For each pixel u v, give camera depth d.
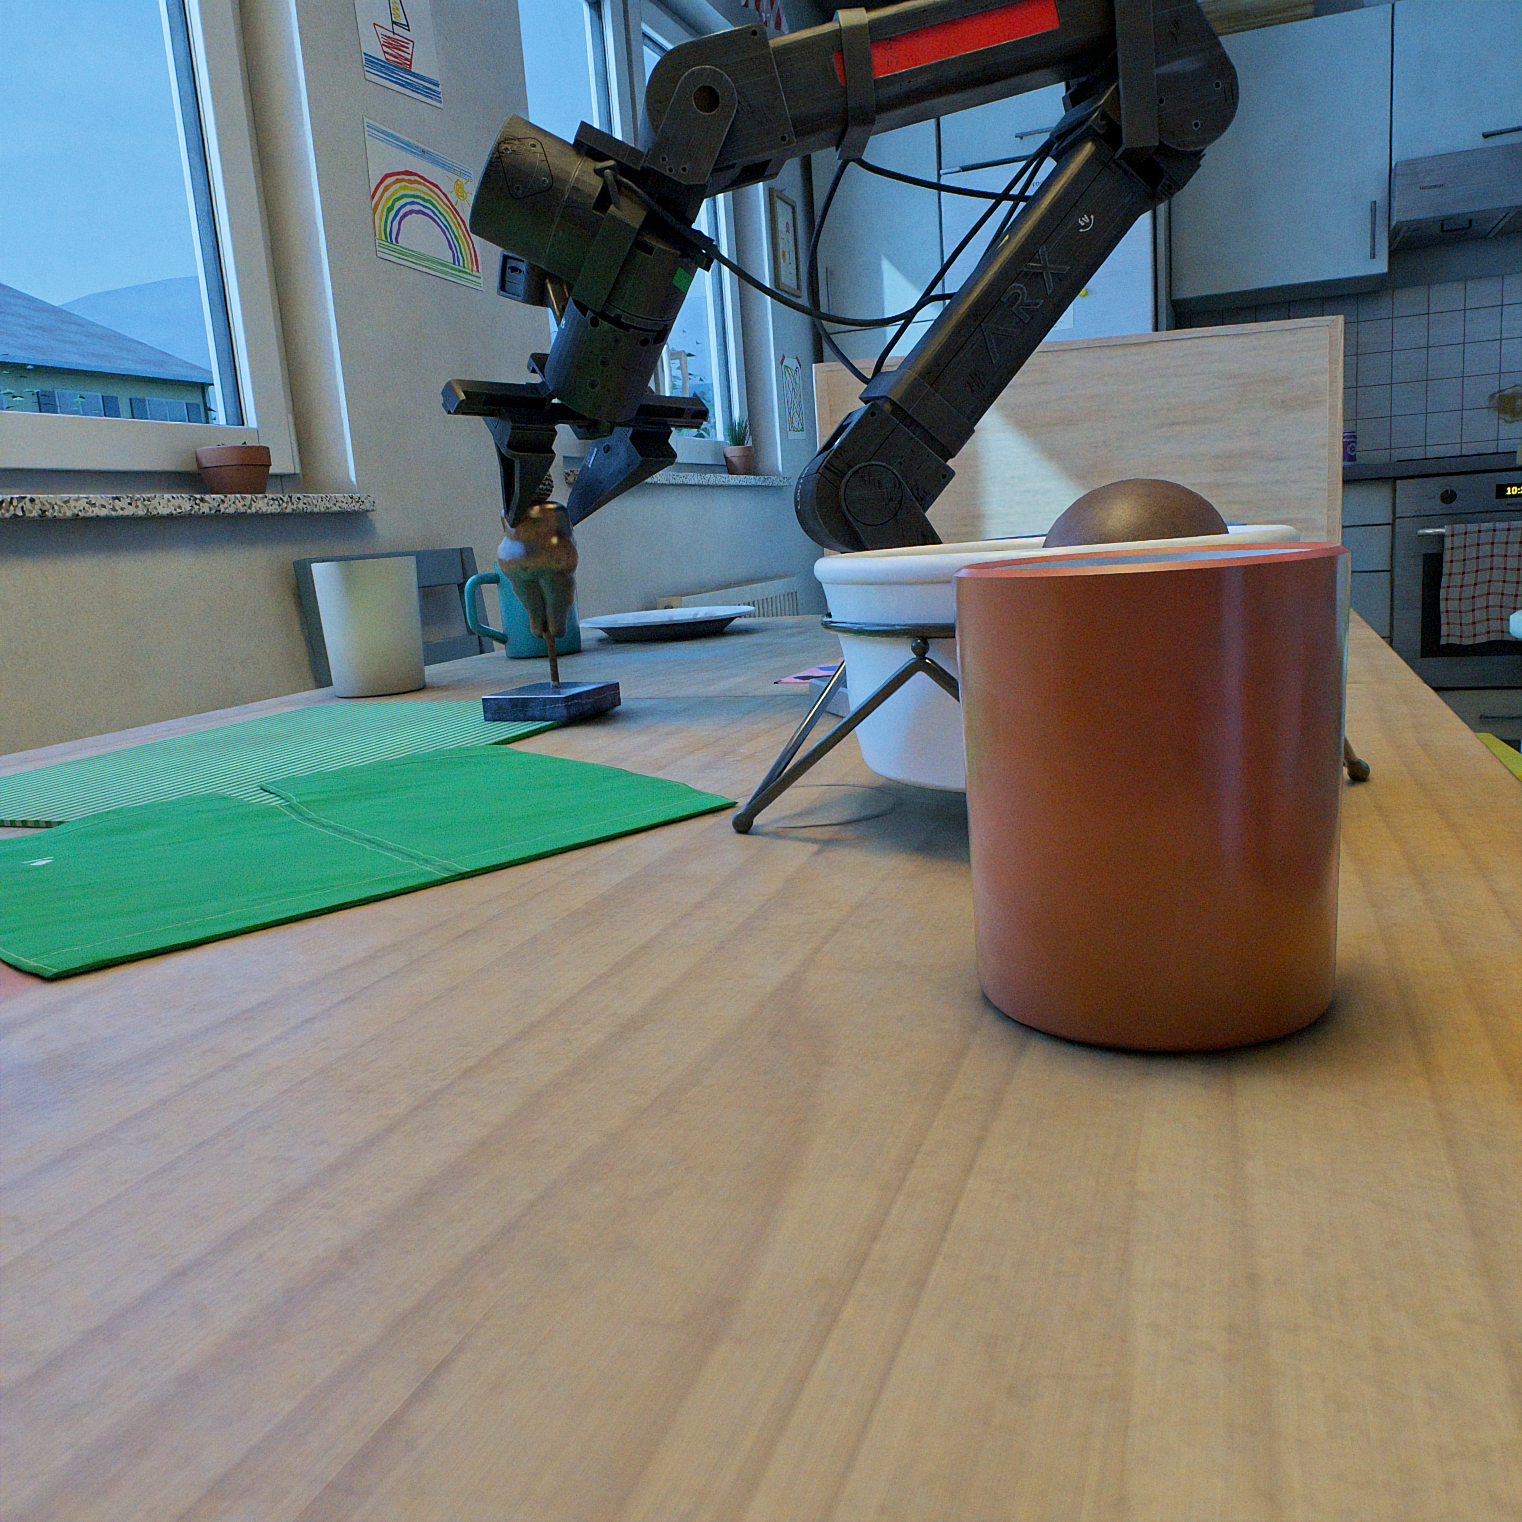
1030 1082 0.236
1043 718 0.238
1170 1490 0.136
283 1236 0.201
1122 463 2.641
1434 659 3.464
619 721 0.747
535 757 0.627
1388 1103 0.217
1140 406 2.614
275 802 0.553
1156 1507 0.134
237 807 0.533
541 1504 0.140
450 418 2.138
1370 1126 0.210
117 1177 0.225
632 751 0.637
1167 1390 0.151
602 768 0.583
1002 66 0.638
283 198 1.856
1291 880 0.237
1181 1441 0.143
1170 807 0.230
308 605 1.750
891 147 3.738
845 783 0.520
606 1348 0.167
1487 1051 0.234
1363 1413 0.145
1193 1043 0.239
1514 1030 0.242
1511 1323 0.158
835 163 3.807
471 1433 0.153
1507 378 3.769
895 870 0.385
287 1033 0.288
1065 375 2.623
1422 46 3.399
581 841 0.443
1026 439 2.659
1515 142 3.366
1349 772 0.456
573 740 0.687
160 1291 0.188
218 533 1.652
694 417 0.760
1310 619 0.228
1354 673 0.720
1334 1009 0.258
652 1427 0.151
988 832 0.258
